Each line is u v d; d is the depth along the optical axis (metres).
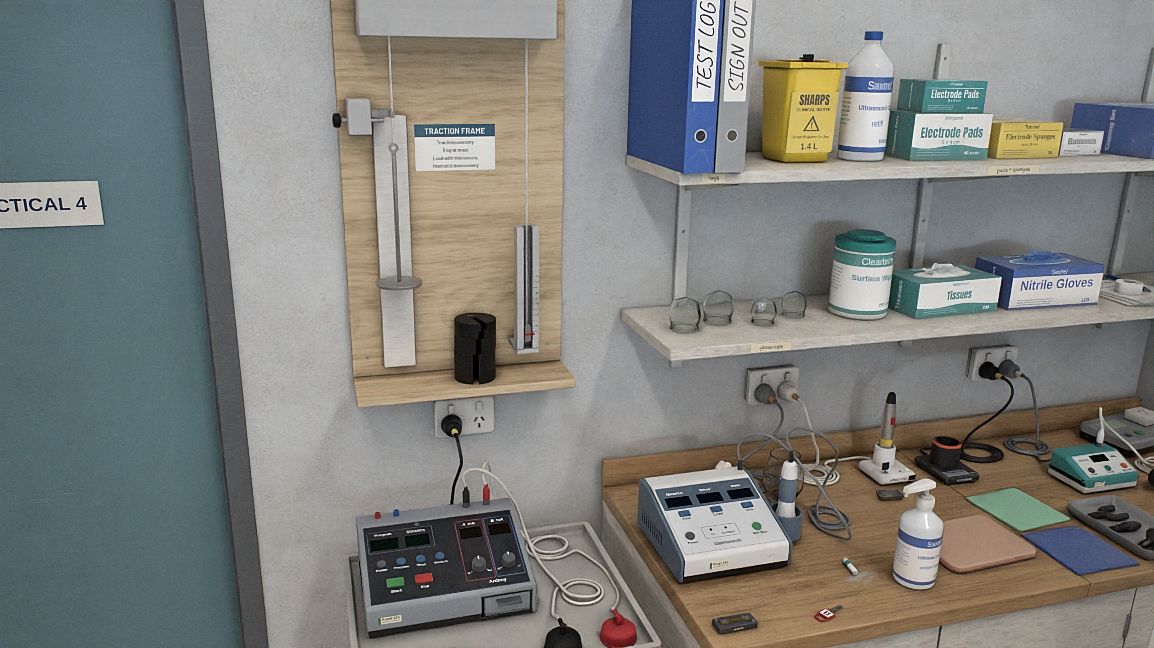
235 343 1.668
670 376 1.960
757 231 1.917
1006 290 1.897
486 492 1.746
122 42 1.555
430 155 1.657
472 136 1.669
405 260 1.689
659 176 1.613
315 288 1.686
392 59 1.590
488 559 1.637
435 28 1.511
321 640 1.905
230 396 1.694
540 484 1.946
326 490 1.810
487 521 1.713
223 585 1.897
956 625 1.591
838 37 1.840
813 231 1.956
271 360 1.702
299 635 1.886
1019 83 1.996
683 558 1.596
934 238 2.052
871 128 1.693
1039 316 1.861
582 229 1.803
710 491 1.737
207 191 1.578
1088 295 1.939
